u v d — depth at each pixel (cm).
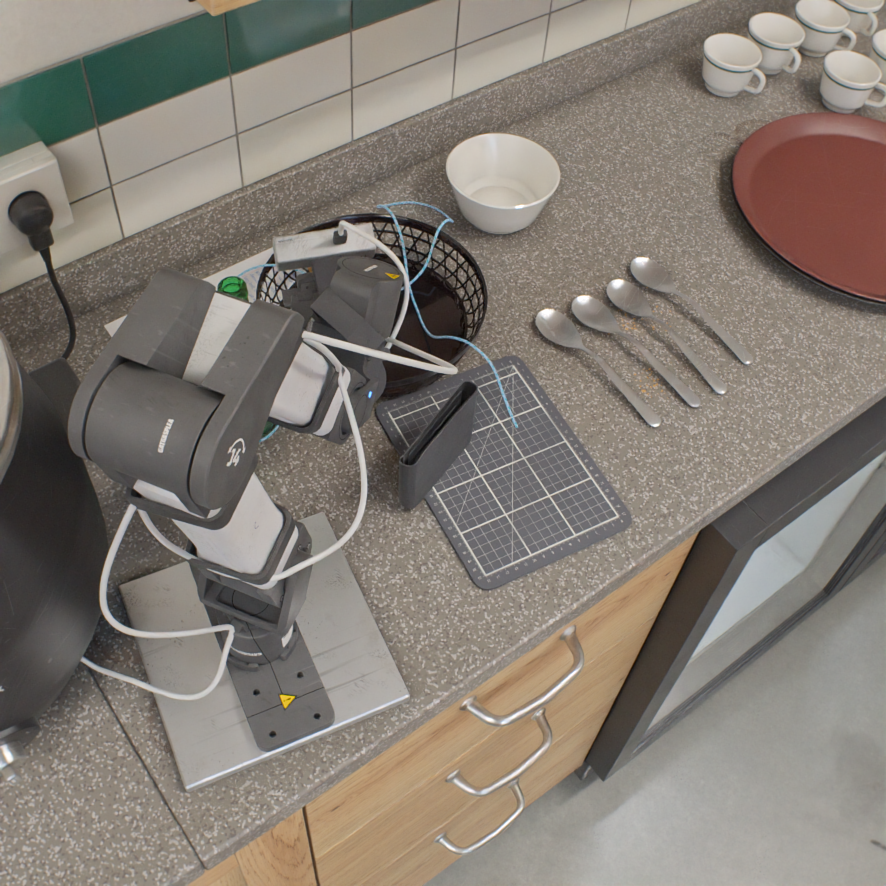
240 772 86.2
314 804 92.9
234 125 110.6
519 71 133.0
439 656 93.2
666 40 146.2
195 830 83.2
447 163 122.4
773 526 110.4
